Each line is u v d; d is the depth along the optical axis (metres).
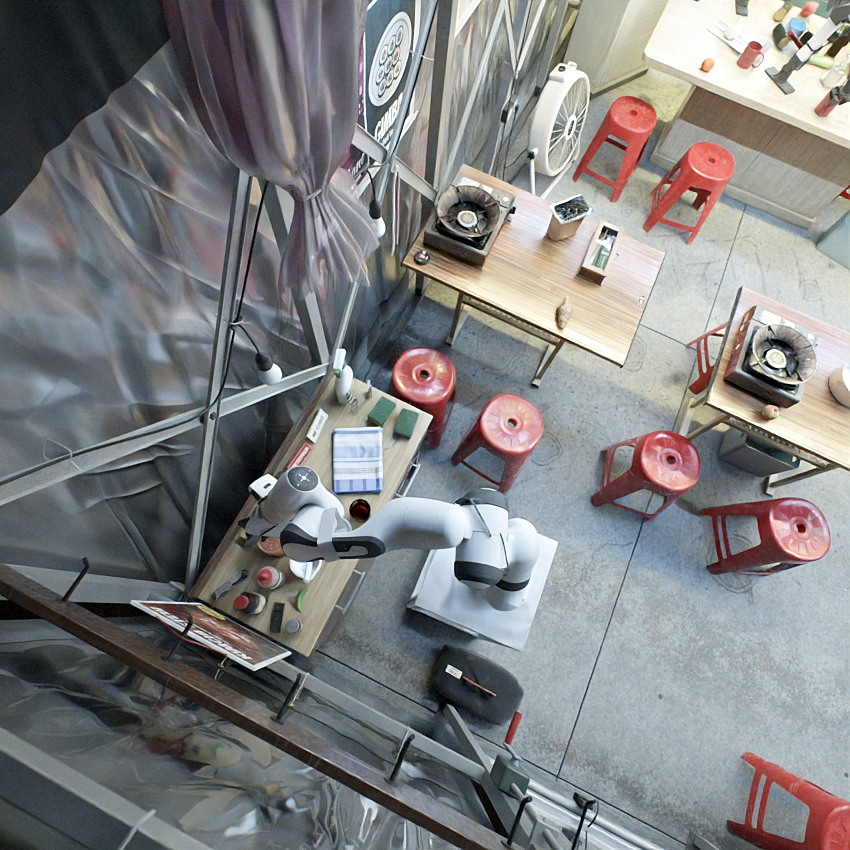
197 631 0.882
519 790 1.109
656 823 2.193
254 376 2.209
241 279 1.764
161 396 1.647
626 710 2.332
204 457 1.306
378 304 2.930
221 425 2.126
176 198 1.323
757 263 3.260
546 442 2.735
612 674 2.379
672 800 2.227
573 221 2.140
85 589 1.101
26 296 1.058
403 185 3.232
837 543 2.681
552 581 2.498
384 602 2.403
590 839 1.497
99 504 2.443
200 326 1.675
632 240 2.292
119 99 1.055
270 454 2.592
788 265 3.276
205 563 2.395
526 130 3.477
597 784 2.224
